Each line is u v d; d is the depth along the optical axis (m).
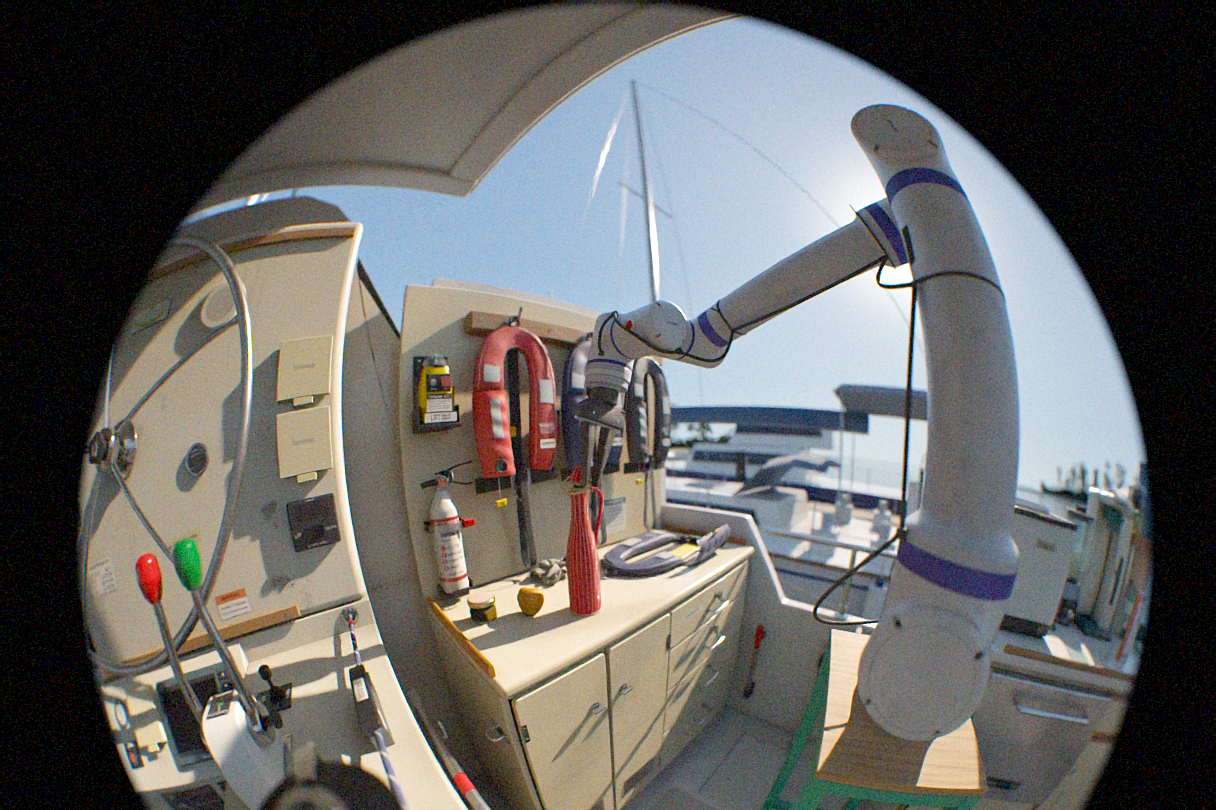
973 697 0.161
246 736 0.153
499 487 0.887
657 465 1.407
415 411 0.685
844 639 0.628
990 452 0.152
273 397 0.362
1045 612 0.293
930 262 0.135
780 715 1.332
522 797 0.716
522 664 0.600
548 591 0.931
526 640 0.684
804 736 0.734
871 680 0.264
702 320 0.554
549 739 0.629
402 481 0.809
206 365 0.211
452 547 0.797
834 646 0.610
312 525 0.473
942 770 0.240
